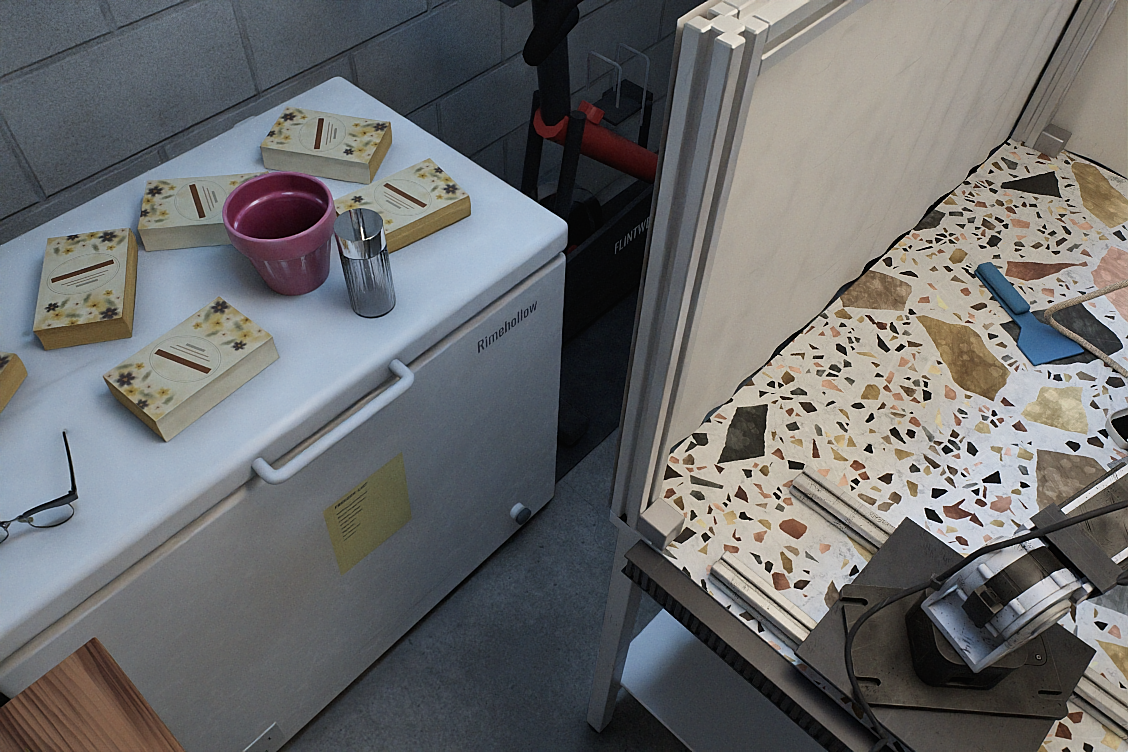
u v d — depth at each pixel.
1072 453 1.128
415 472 1.418
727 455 1.112
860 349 1.228
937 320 1.266
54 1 1.233
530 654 1.786
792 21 0.589
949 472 1.105
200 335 1.123
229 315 1.146
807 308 1.213
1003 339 1.247
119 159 1.440
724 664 1.550
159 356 1.099
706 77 0.590
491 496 1.705
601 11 2.188
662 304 0.768
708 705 1.505
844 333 1.246
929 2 0.881
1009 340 1.246
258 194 1.202
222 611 1.223
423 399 1.309
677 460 1.105
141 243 1.281
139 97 1.407
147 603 1.087
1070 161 1.505
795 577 1.010
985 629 0.848
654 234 0.707
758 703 1.509
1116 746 0.903
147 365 1.089
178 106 1.467
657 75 2.559
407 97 1.852
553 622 1.829
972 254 1.354
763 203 0.869
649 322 0.781
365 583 1.507
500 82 2.051
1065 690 0.901
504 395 1.503
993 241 1.374
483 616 1.833
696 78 0.589
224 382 1.100
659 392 0.834
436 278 1.253
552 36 1.238
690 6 2.484
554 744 1.678
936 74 1.038
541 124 1.710
